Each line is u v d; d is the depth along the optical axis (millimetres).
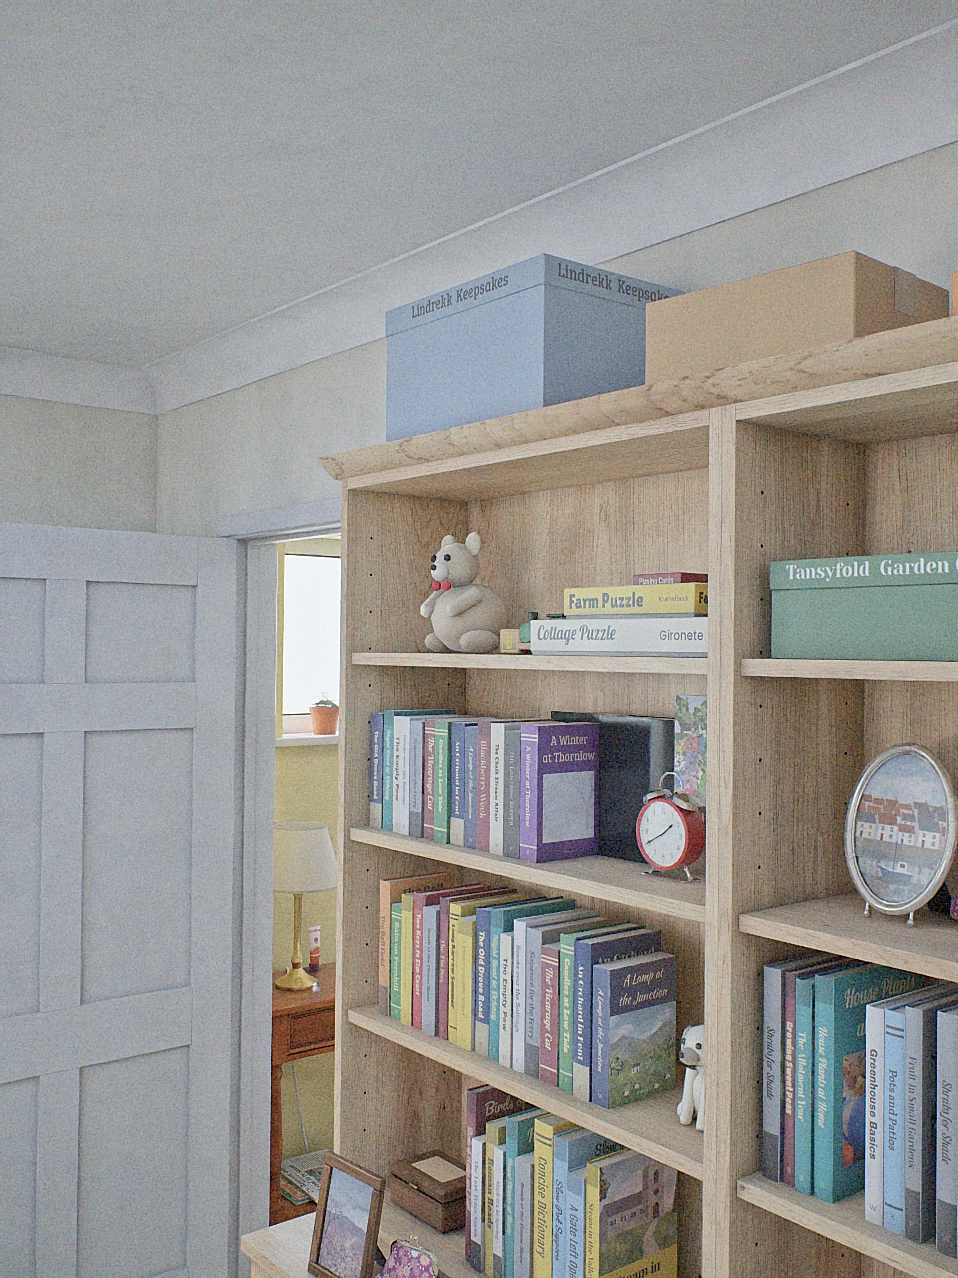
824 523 1551
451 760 1941
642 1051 1696
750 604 1460
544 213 2085
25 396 3227
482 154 1868
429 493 2154
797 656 1418
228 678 3053
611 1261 1686
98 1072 2858
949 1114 1263
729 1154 1434
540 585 2107
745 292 1467
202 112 1731
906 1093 1302
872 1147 1335
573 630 1684
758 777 1468
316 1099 3778
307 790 3761
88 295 2643
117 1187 2886
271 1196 3307
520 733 1804
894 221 1630
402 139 1816
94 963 2853
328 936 3806
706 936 1466
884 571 1332
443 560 2030
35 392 3243
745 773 1453
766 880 1477
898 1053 1312
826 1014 1387
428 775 1989
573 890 1666
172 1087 2972
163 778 2960
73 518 3313
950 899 1440
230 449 3113
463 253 2282
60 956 2790
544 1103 1705
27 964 2758
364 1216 1834
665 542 1882
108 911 2874
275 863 3431
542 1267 1753
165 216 2152
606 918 1969
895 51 1521
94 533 2842
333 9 1448
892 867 1416
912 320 1447
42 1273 2763
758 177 1792
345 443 2687
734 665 1442
